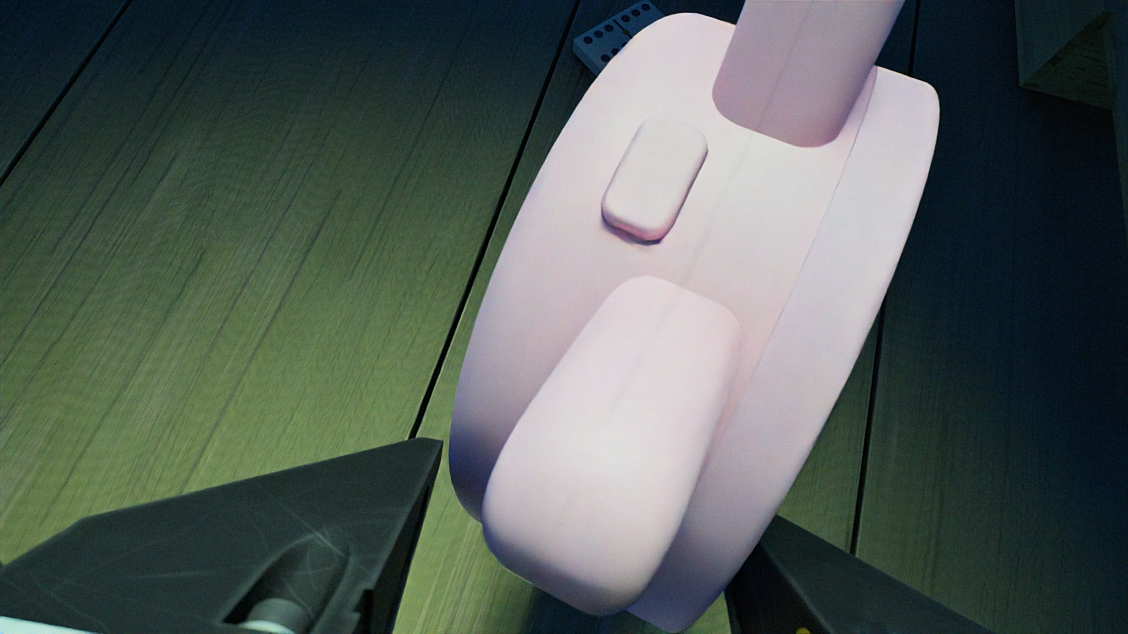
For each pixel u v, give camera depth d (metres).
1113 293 0.292
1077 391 0.274
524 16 0.319
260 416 0.243
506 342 0.084
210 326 0.253
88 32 0.295
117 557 0.060
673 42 0.092
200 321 0.253
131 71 0.290
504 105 0.300
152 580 0.058
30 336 0.246
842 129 0.084
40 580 0.054
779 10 0.077
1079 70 0.311
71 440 0.234
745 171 0.080
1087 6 0.290
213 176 0.275
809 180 0.080
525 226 0.084
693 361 0.067
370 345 0.256
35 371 0.242
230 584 0.059
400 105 0.295
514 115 0.298
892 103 0.086
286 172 0.279
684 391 0.063
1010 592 0.243
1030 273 0.292
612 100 0.085
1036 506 0.255
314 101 0.292
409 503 0.085
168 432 0.238
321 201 0.275
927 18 0.341
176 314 0.254
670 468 0.057
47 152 0.273
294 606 0.057
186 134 0.281
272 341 0.253
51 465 0.231
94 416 0.238
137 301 0.254
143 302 0.254
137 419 0.239
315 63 0.299
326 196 0.276
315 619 0.063
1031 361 0.277
